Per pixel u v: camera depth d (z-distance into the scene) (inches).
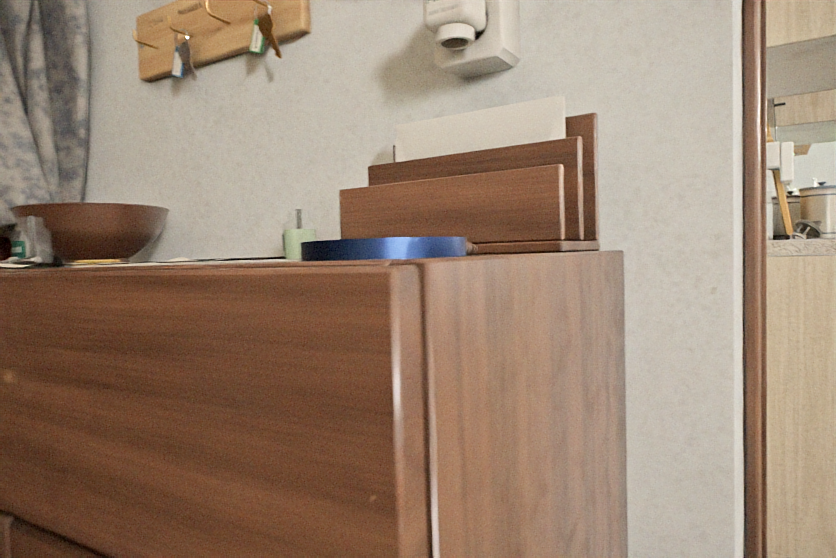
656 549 18.84
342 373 8.06
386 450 7.74
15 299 12.89
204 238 29.66
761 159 50.32
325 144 25.12
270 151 26.86
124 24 32.15
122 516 11.15
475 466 9.38
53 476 12.46
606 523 16.76
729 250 17.24
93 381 11.41
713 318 17.57
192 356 9.76
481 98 21.15
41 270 13.73
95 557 11.93
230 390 9.31
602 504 16.37
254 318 8.92
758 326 21.76
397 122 23.11
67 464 12.12
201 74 29.05
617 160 18.77
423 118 22.48
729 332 17.37
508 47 19.32
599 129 19.01
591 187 18.08
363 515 8.01
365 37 23.69
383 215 18.61
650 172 18.27
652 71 18.07
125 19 32.07
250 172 27.63
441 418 8.42
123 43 32.29
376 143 23.71
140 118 31.88
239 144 27.91
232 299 9.16
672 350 18.23
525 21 20.11
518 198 16.00
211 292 9.41
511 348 10.68
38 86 31.12
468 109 21.45
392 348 7.60
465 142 19.52
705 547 18.06
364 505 7.99
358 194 19.13
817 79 66.82
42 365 12.43
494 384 10.02
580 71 19.23
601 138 19.00
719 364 17.56
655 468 18.71
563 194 15.43
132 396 10.74
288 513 8.78
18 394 13.08
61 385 12.07
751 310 21.76
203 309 9.54
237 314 9.11
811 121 90.76
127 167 32.77
